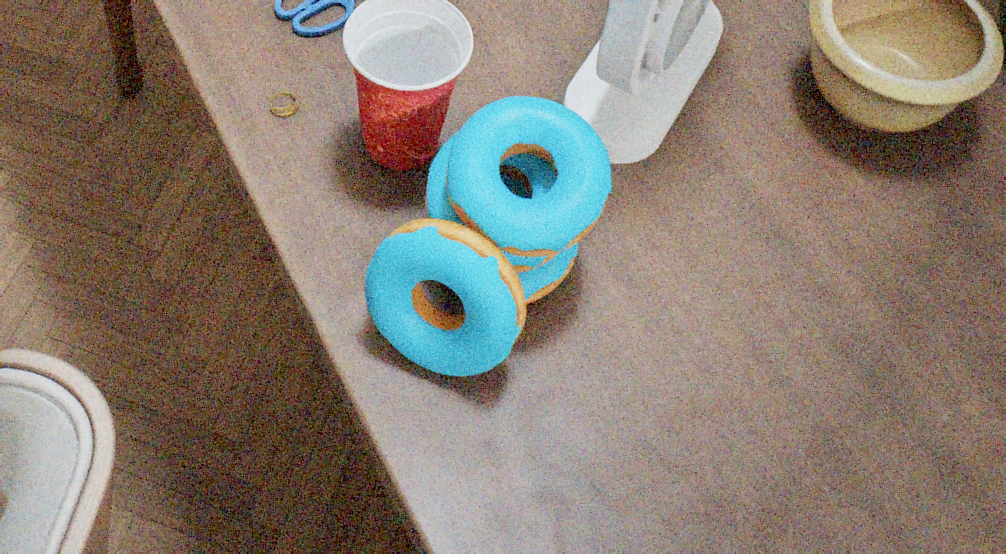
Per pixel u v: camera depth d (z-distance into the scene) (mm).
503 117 766
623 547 703
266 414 1544
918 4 898
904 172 866
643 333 790
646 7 758
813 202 851
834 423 749
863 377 768
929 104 816
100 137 1821
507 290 719
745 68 928
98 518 610
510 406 759
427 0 833
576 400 761
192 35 955
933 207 847
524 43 946
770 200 853
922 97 816
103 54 1923
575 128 758
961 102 905
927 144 881
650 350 782
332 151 884
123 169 1784
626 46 789
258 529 1452
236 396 1560
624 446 742
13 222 1728
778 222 841
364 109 836
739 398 760
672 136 889
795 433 745
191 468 1501
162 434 1529
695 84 916
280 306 1641
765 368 773
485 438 746
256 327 1622
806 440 742
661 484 726
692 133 890
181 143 1813
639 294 808
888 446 739
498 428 750
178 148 1807
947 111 846
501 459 738
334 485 1485
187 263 1685
